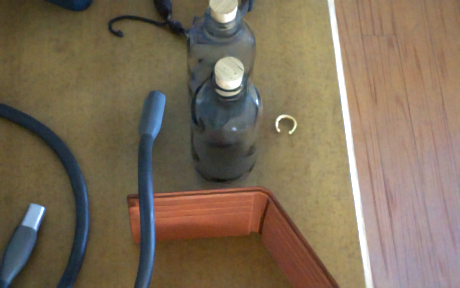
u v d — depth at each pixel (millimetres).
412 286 1447
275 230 547
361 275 574
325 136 615
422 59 1633
